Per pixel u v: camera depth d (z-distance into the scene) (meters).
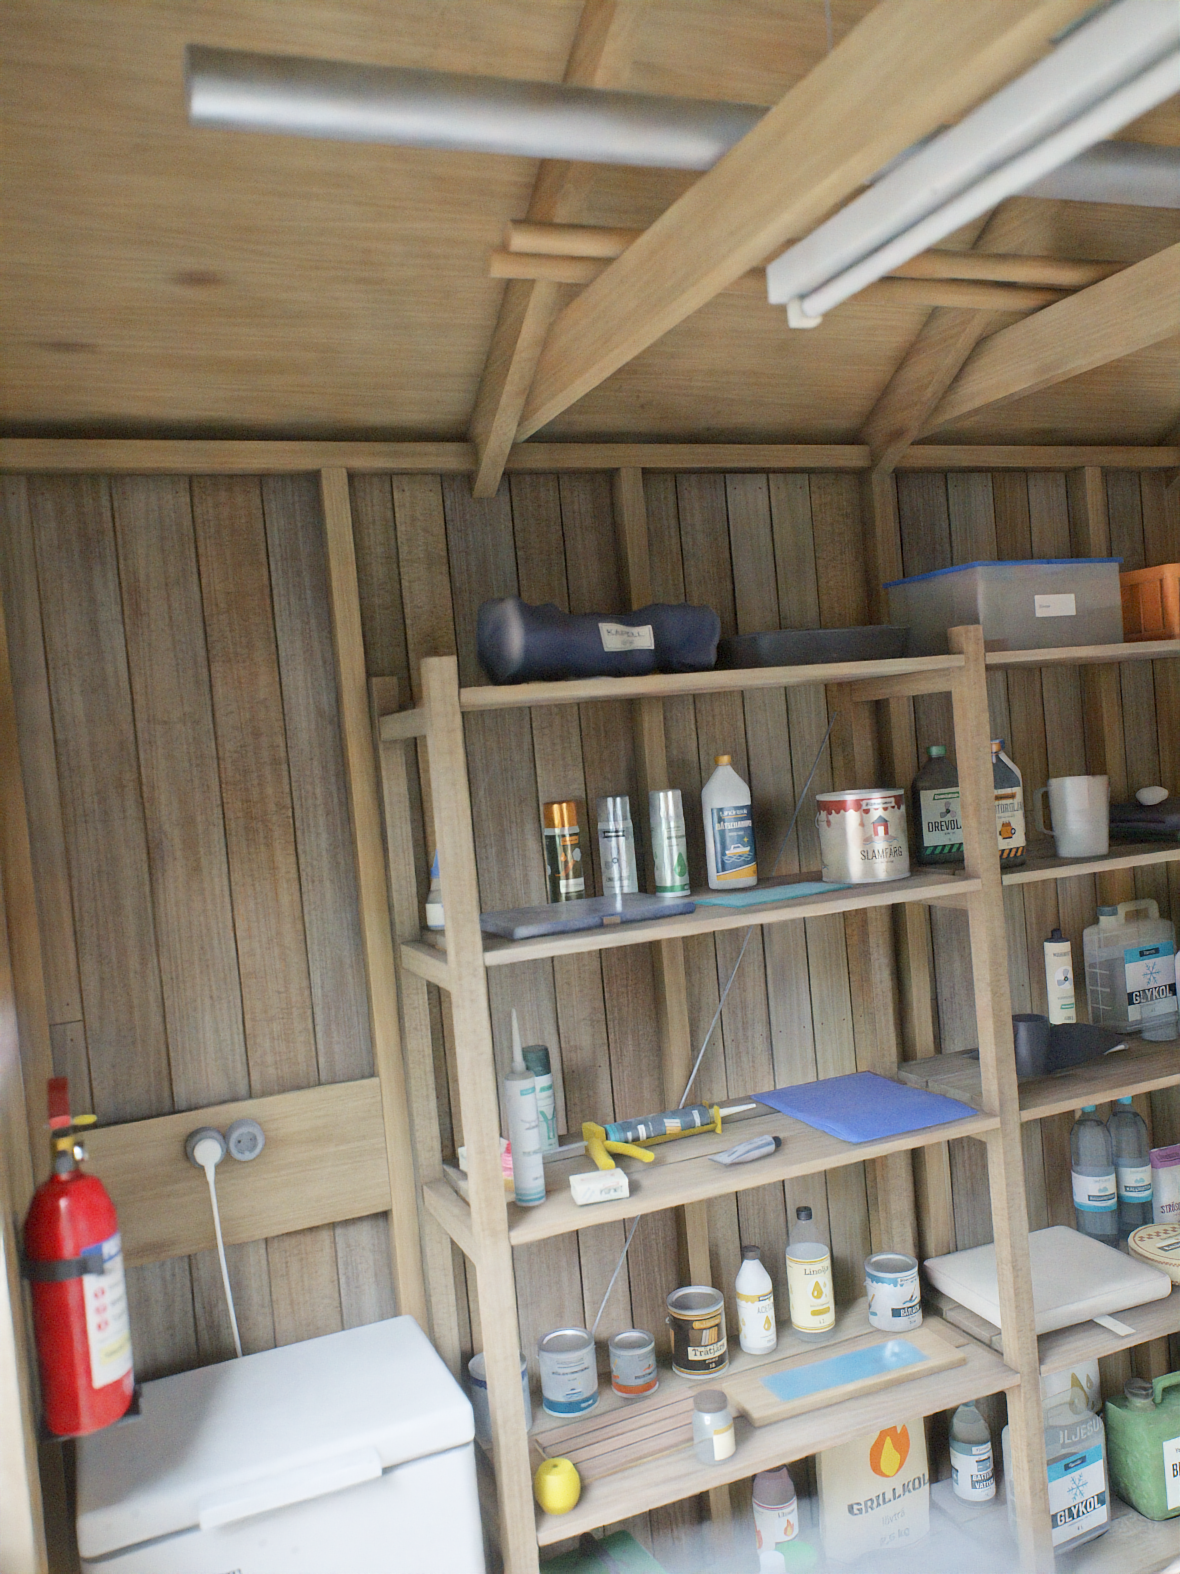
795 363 2.484
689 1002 2.586
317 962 2.301
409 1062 2.269
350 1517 1.804
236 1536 1.746
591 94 1.487
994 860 2.301
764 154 1.460
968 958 2.848
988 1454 2.656
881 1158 2.671
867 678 2.529
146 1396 1.982
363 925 2.300
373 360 2.193
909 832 2.727
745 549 2.628
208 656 2.229
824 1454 2.484
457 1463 1.863
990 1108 2.330
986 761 2.293
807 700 2.685
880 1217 2.696
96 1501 1.706
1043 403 2.809
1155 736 3.051
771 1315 2.482
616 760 2.521
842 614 2.719
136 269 1.920
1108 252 2.456
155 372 2.092
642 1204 2.038
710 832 2.450
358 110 1.397
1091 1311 2.476
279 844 2.275
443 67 1.779
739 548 2.623
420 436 2.379
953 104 1.211
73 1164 1.584
